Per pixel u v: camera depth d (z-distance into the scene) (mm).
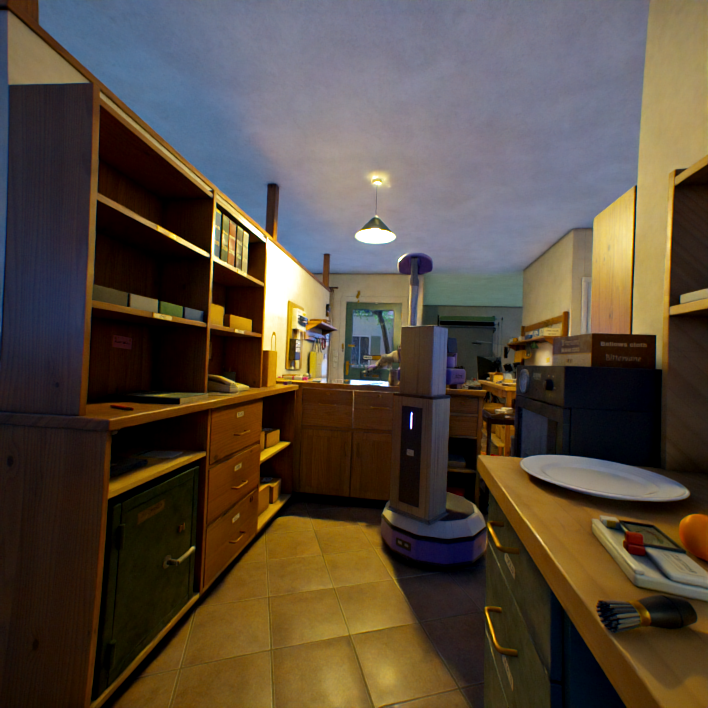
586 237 3831
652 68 1325
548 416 1039
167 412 1248
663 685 273
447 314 9168
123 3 1607
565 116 2165
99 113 1120
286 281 3436
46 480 1041
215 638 1390
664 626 324
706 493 706
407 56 1784
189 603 1449
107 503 1031
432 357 1938
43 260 1062
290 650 1345
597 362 1047
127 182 1502
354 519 2483
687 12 1182
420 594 1697
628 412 918
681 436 856
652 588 383
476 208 3457
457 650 1377
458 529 1910
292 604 1593
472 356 8911
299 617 1515
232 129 2404
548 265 4533
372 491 2644
